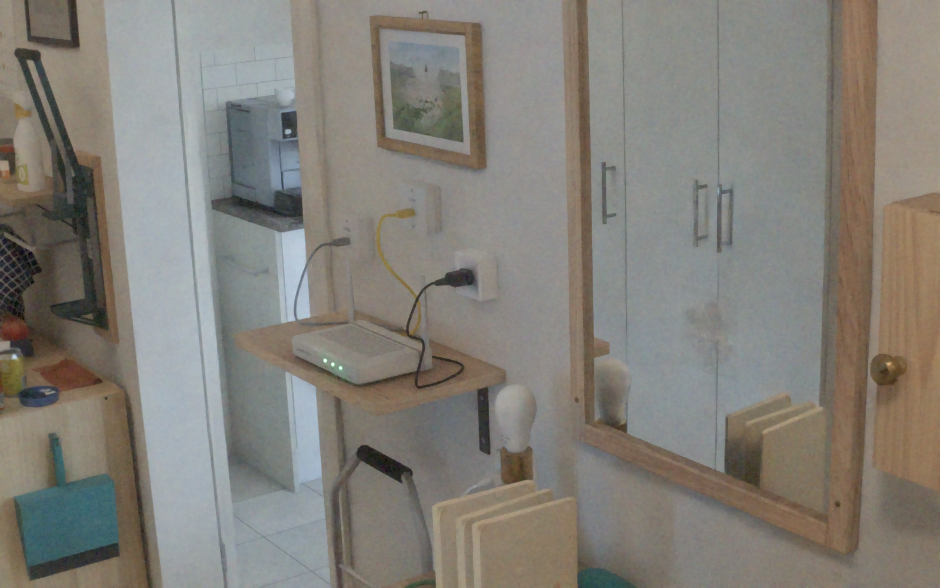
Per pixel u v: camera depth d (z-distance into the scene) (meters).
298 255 4.514
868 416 1.567
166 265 3.401
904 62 1.434
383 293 2.399
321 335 2.225
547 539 1.738
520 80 1.979
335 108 2.417
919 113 1.431
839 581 1.648
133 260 3.349
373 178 2.356
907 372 1.398
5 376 3.463
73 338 3.829
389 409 2.033
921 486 1.519
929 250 1.347
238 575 3.733
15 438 3.371
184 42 3.349
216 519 3.621
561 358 2.022
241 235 4.654
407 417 2.411
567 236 1.959
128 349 3.439
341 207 2.463
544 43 1.920
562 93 1.909
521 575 1.730
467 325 2.206
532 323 2.064
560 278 1.990
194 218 3.445
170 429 3.495
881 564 1.588
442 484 2.358
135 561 3.624
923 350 1.376
